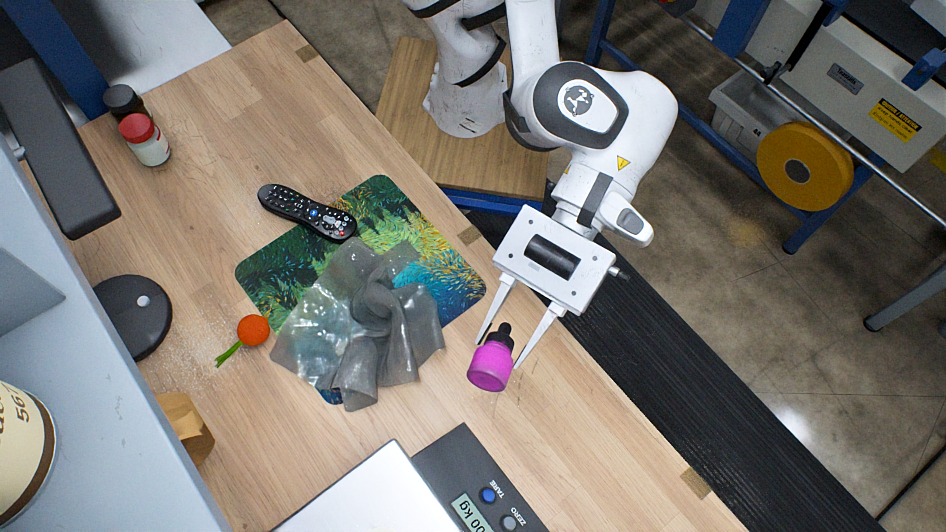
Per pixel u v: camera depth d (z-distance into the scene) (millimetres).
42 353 384
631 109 757
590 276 776
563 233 790
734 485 1830
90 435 363
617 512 956
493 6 1081
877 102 1579
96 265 1133
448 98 1313
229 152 1238
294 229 1162
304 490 970
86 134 1256
